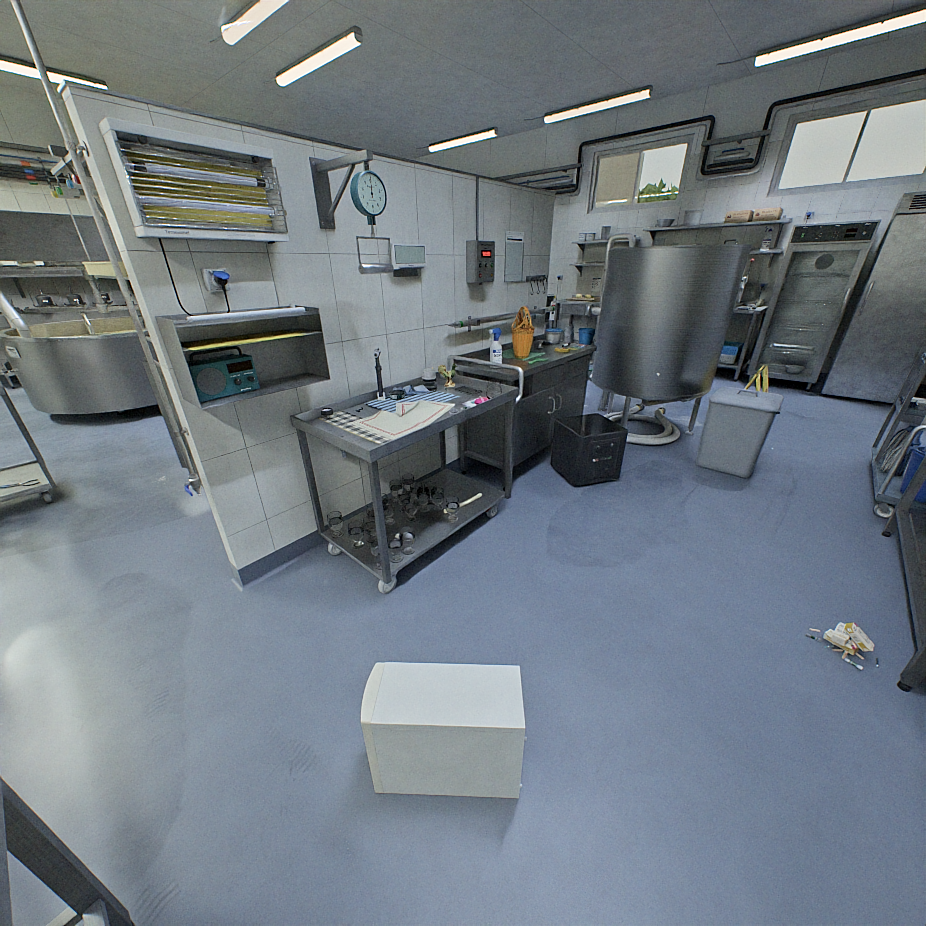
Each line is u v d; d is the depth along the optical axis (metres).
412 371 2.475
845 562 2.165
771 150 4.873
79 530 2.497
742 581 2.042
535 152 6.653
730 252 2.760
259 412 1.840
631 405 4.536
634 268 2.967
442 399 2.219
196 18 3.560
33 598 1.994
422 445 2.737
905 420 2.713
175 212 1.339
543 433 3.031
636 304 3.031
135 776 1.297
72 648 1.731
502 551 2.268
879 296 4.160
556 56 4.247
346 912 1.021
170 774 1.300
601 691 1.528
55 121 5.311
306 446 1.976
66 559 2.253
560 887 1.057
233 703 1.503
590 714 1.451
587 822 1.176
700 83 4.963
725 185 5.248
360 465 2.377
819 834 1.152
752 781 1.266
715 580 2.050
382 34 3.806
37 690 1.564
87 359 3.853
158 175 1.357
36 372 3.852
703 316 2.925
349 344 2.090
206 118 1.415
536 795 1.235
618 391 3.355
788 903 1.032
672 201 5.710
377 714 1.103
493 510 2.538
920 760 1.320
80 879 0.859
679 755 1.331
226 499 1.841
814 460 3.253
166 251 1.434
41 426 4.119
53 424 4.168
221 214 1.516
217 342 1.526
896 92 4.165
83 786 1.276
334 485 2.276
